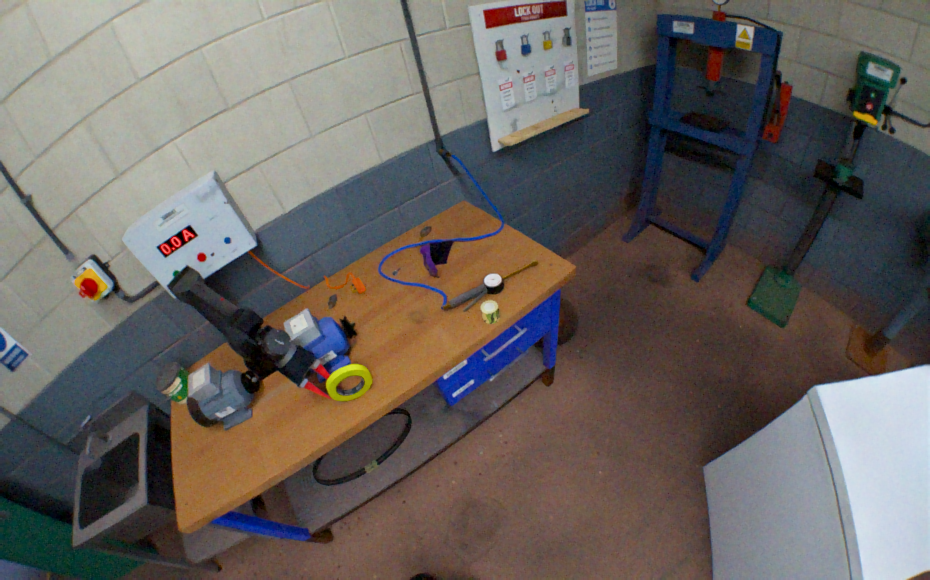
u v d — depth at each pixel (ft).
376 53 3.044
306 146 3.180
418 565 3.737
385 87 3.316
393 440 4.590
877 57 1.860
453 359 2.924
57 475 2.540
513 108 4.335
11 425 1.896
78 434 2.621
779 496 2.015
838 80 2.905
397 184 4.084
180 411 2.968
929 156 1.969
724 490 3.055
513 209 5.595
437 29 3.232
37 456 2.250
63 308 2.173
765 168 5.049
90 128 1.768
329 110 3.117
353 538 4.122
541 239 6.538
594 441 4.576
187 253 2.642
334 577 3.684
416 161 4.062
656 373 5.092
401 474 4.191
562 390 5.325
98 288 2.224
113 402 2.943
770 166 4.929
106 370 2.753
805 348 4.416
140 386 3.143
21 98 1.171
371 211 4.071
